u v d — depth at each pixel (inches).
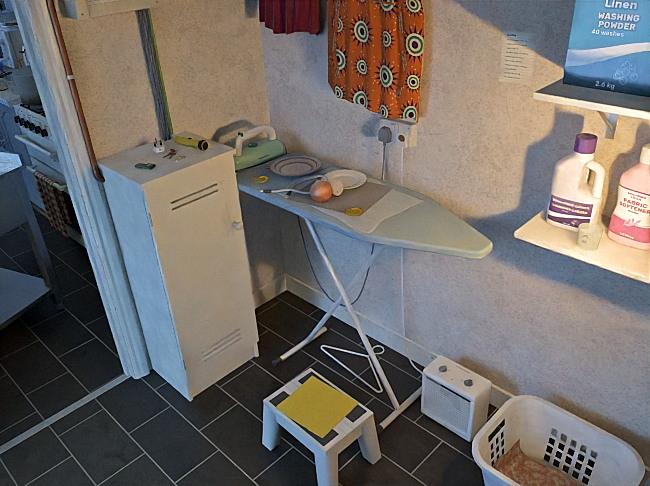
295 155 94.57
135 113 84.44
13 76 122.19
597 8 52.92
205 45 89.06
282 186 84.42
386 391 95.08
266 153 93.42
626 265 57.34
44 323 116.14
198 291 87.80
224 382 98.92
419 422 89.10
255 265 113.11
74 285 127.56
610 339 72.18
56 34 72.16
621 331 70.66
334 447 74.98
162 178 76.28
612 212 65.51
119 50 79.66
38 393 99.04
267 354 104.50
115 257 89.22
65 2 72.05
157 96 84.97
